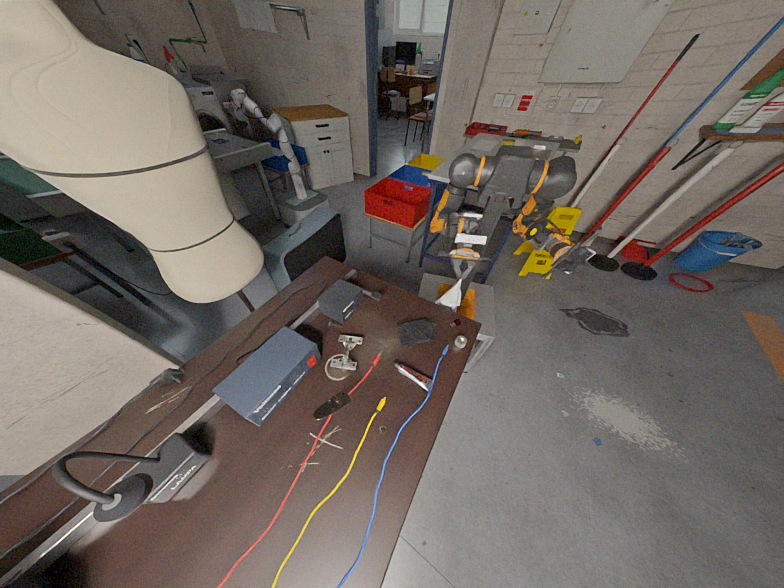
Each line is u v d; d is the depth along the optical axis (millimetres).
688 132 2030
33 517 487
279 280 1695
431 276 1504
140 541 457
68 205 1538
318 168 3177
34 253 1566
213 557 441
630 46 1807
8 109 480
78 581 437
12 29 490
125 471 519
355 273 898
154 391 622
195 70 3490
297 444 546
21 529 479
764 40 1721
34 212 2544
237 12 3094
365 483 502
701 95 1921
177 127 640
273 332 744
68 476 318
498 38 2172
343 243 2115
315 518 468
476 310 1325
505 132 2498
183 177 665
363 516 471
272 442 548
